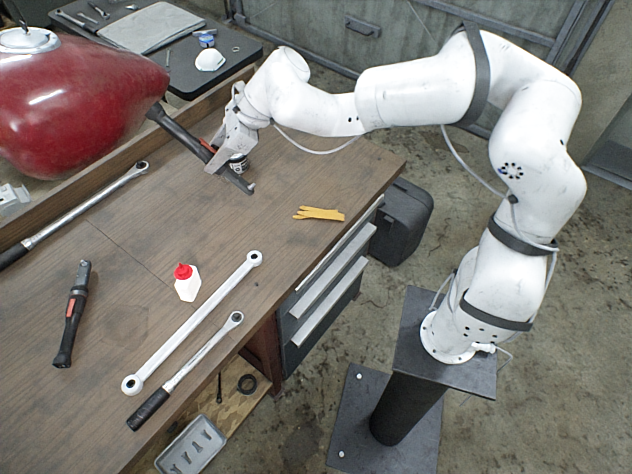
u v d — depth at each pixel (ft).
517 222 1.915
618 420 5.581
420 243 7.218
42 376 2.949
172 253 3.574
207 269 3.486
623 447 5.391
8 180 4.517
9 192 3.895
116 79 4.288
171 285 3.391
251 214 3.844
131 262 3.514
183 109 4.367
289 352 4.825
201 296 3.336
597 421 5.566
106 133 4.285
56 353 3.047
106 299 3.308
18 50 3.818
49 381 2.929
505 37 7.425
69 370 2.976
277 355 4.720
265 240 3.672
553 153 1.555
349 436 5.354
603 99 7.080
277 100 2.185
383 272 6.857
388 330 6.258
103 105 4.146
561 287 6.754
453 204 7.760
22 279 3.402
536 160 1.562
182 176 4.112
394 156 4.336
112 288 3.366
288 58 2.287
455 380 2.972
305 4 9.583
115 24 6.500
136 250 3.586
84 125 4.043
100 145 4.304
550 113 1.638
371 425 5.304
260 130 4.541
